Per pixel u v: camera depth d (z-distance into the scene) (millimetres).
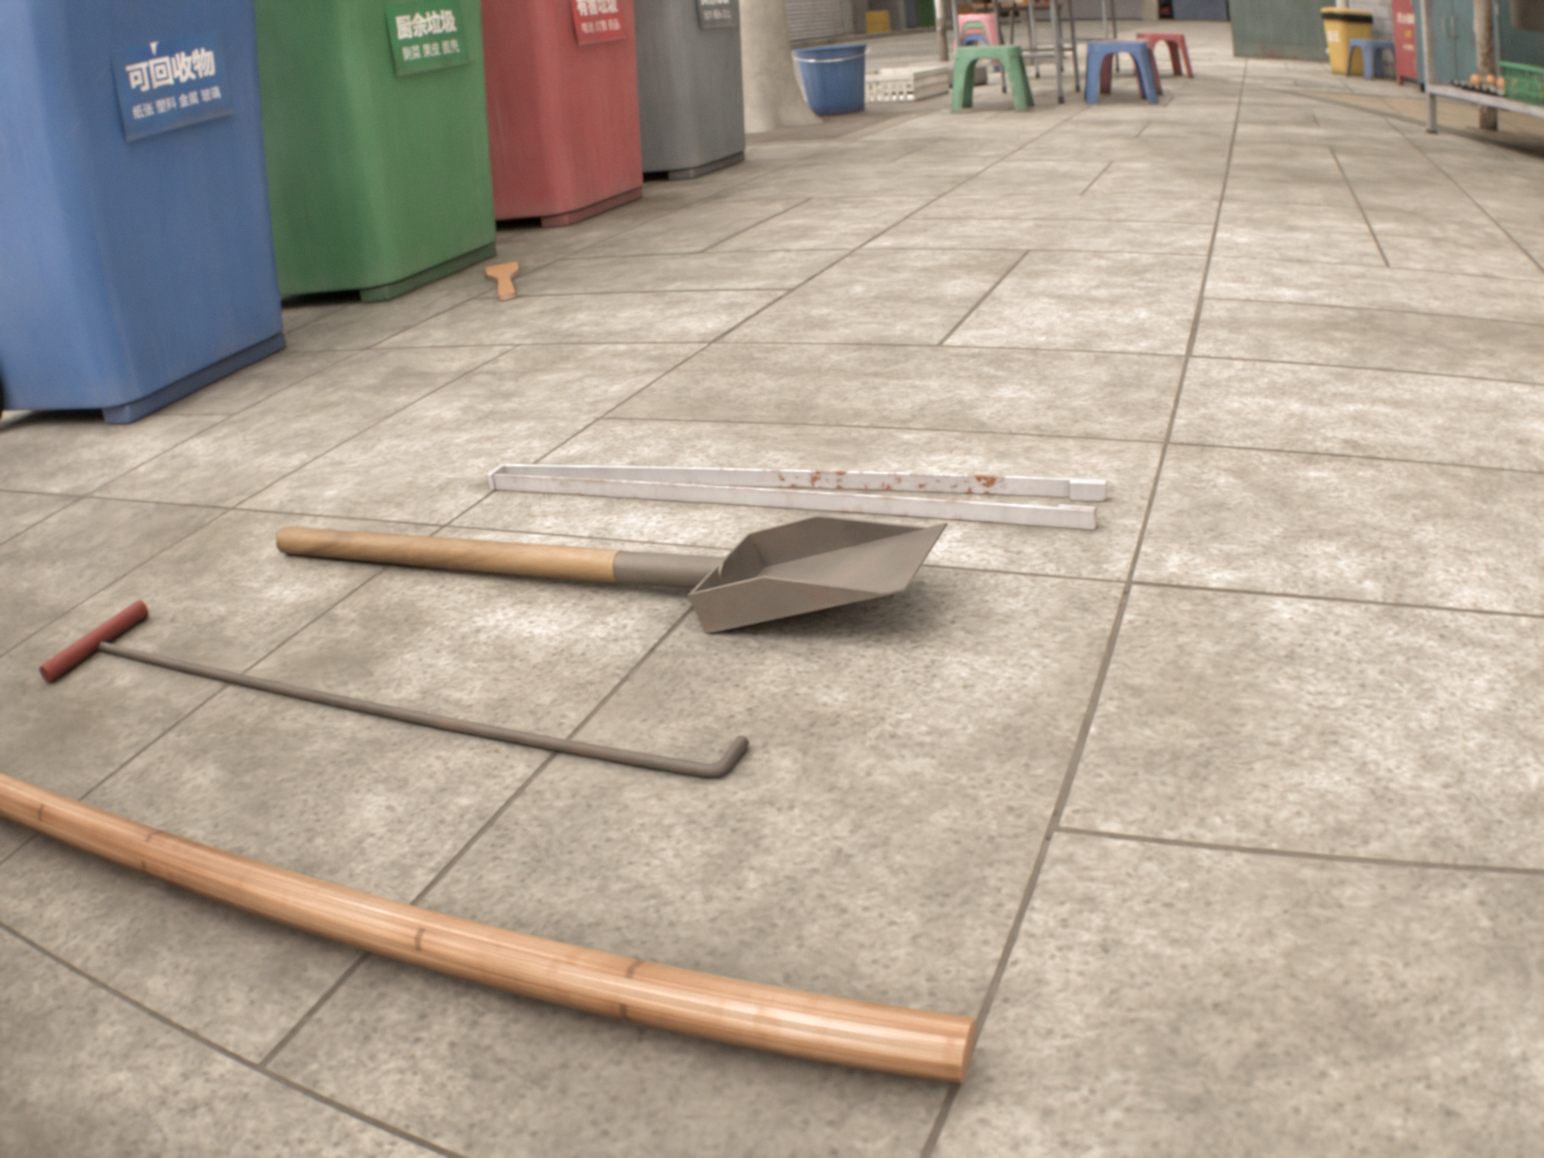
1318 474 945
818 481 1028
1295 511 885
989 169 2741
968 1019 443
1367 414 1060
